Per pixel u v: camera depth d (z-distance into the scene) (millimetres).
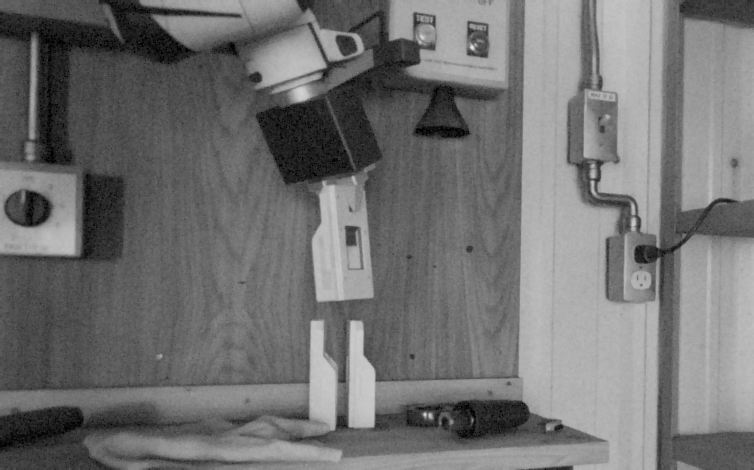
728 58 1326
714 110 1311
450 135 1093
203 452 715
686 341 1294
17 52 901
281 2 705
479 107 1116
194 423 948
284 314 1014
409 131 1077
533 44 1189
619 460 1244
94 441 754
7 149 897
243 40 790
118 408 923
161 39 685
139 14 666
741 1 1212
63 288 919
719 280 1315
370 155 847
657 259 1153
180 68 967
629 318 1238
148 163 953
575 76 1216
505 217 1131
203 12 682
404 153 1074
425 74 1014
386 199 1065
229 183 988
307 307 1025
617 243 1190
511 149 1134
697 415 1302
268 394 988
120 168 941
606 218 1237
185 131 969
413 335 1079
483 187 1118
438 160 1093
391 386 1048
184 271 969
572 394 1214
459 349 1105
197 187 974
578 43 1218
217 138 983
